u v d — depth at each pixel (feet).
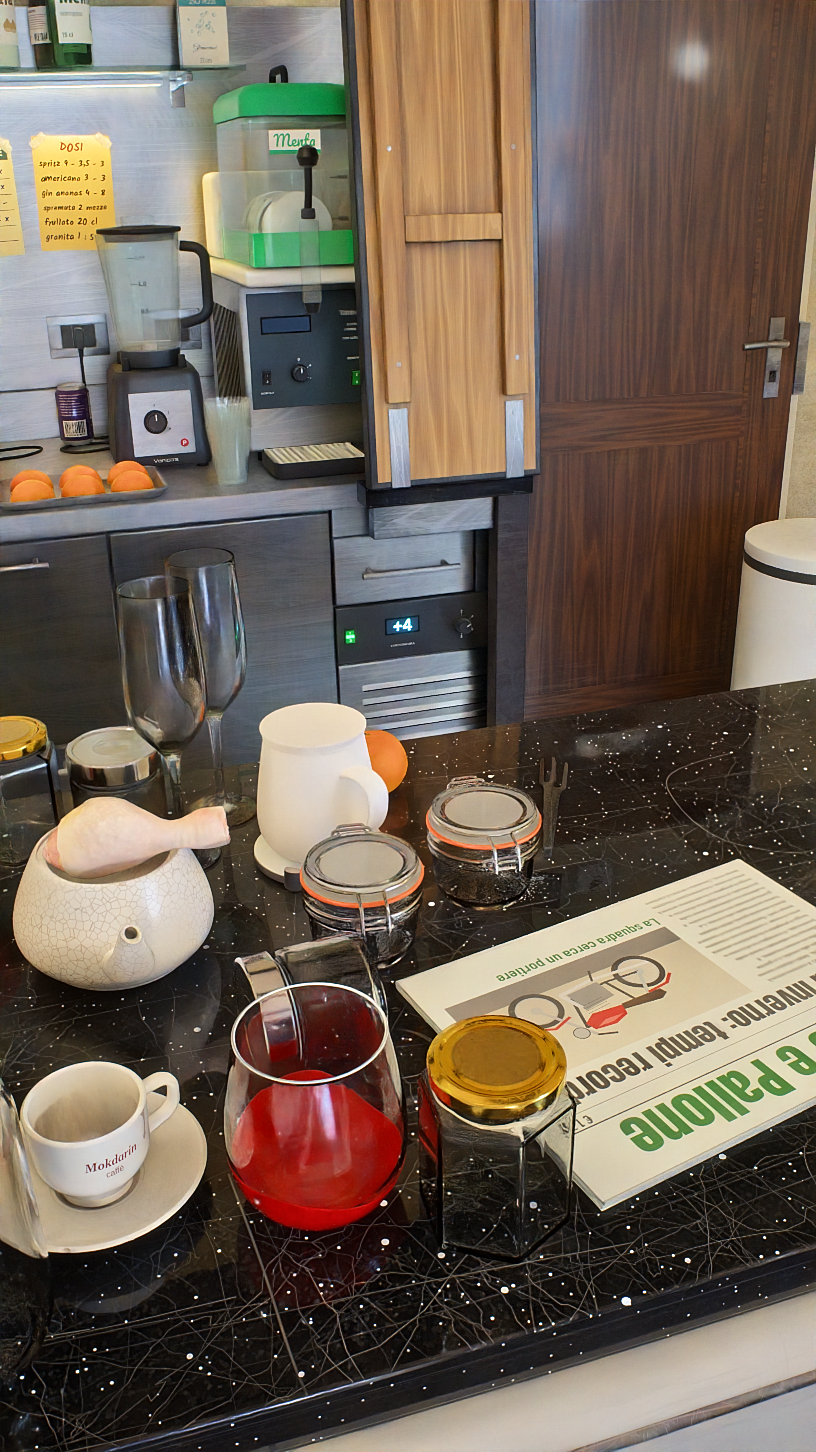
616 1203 1.989
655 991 2.473
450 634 7.390
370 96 5.808
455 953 2.644
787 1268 1.896
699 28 8.232
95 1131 2.073
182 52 7.105
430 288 6.192
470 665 7.517
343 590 7.067
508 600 7.138
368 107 5.822
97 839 2.452
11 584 6.480
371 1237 1.936
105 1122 2.075
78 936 2.417
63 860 2.469
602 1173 2.021
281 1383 1.696
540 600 9.663
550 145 8.260
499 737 3.643
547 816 3.160
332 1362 1.727
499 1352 1.764
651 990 2.476
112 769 2.974
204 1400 1.673
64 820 2.493
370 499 6.584
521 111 5.982
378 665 7.329
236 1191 2.030
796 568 7.953
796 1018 2.381
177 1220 1.973
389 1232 1.944
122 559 6.607
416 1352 1.740
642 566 9.818
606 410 9.171
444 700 7.562
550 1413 1.800
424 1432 1.763
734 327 9.217
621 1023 2.382
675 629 10.157
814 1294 1.961
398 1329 1.776
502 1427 1.780
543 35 7.953
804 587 7.968
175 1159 2.054
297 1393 1.681
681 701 3.861
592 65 8.125
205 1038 2.397
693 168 8.621
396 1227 1.954
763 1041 2.320
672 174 8.594
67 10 6.737
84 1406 1.665
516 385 6.431
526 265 6.243
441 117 5.936
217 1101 2.231
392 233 5.991
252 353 6.991
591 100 8.218
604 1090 2.207
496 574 7.056
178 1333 1.775
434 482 6.537
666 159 8.537
